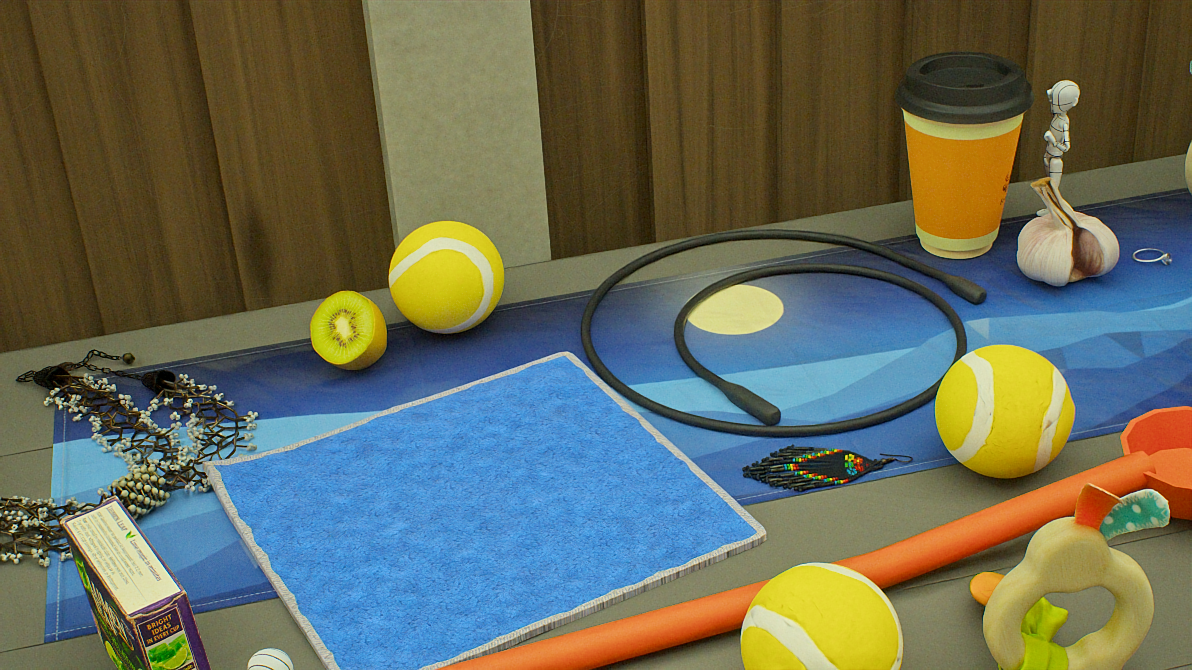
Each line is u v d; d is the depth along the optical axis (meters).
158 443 0.951
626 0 1.152
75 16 1.062
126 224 1.136
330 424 0.961
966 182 1.041
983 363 0.858
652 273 1.089
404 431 0.942
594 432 0.931
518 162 1.142
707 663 0.779
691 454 0.917
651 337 1.021
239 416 0.965
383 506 0.885
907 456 0.902
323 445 0.936
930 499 0.873
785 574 0.734
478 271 1.001
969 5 1.206
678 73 1.177
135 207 1.133
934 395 0.946
